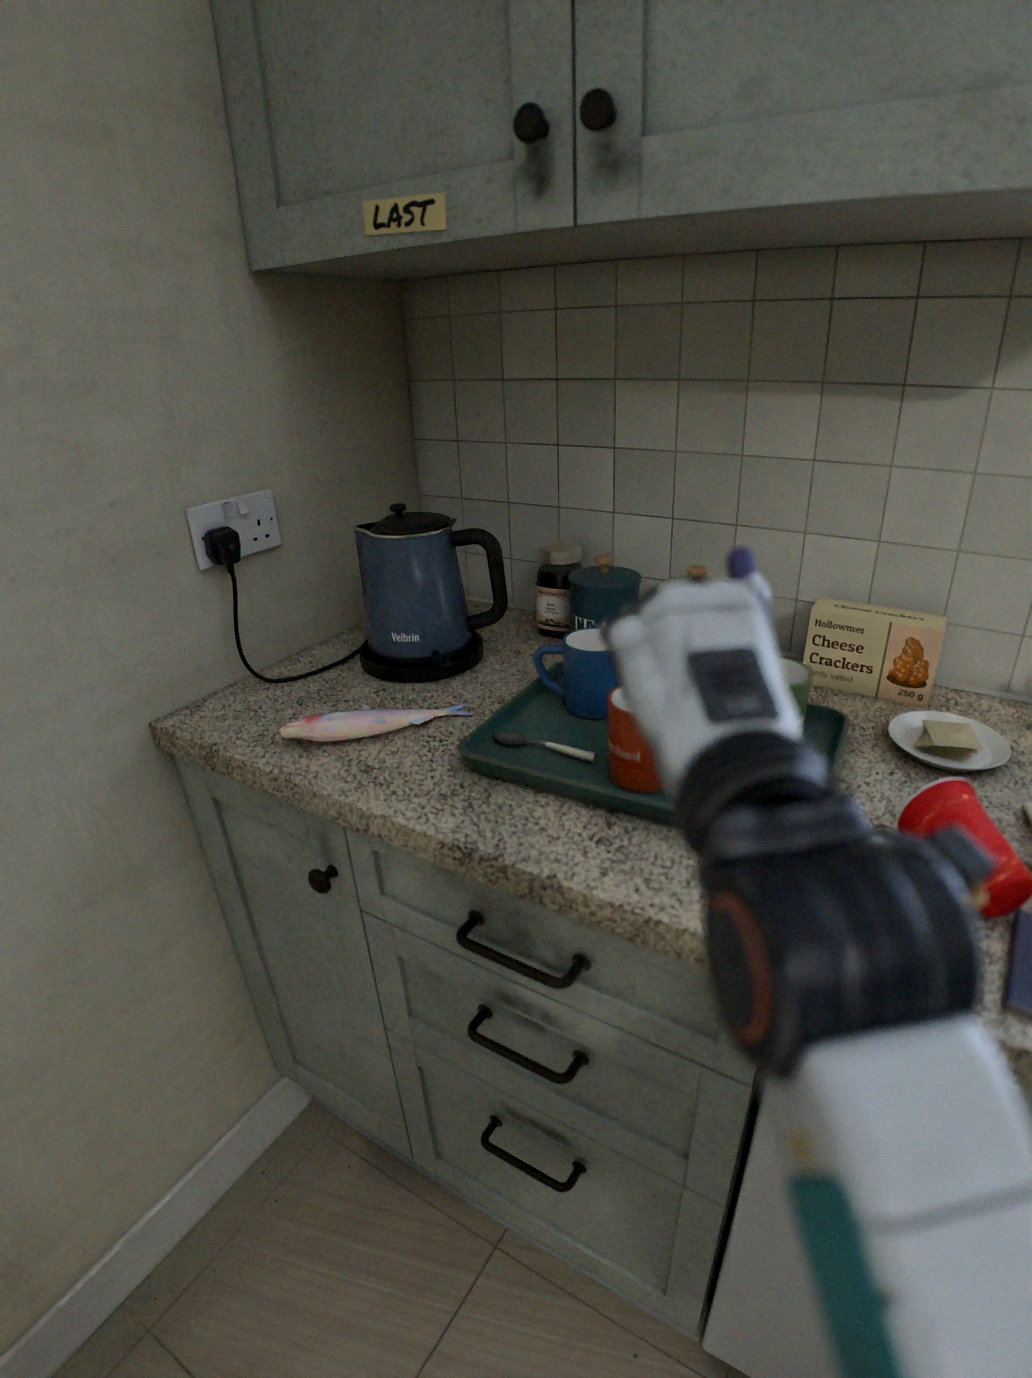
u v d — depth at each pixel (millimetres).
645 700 317
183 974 1079
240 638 1049
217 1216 1197
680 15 572
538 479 1179
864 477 923
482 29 657
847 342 868
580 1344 1021
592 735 865
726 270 905
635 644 328
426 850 728
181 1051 1103
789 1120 210
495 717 875
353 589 1231
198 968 1103
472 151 713
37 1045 889
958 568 907
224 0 773
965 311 791
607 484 1120
